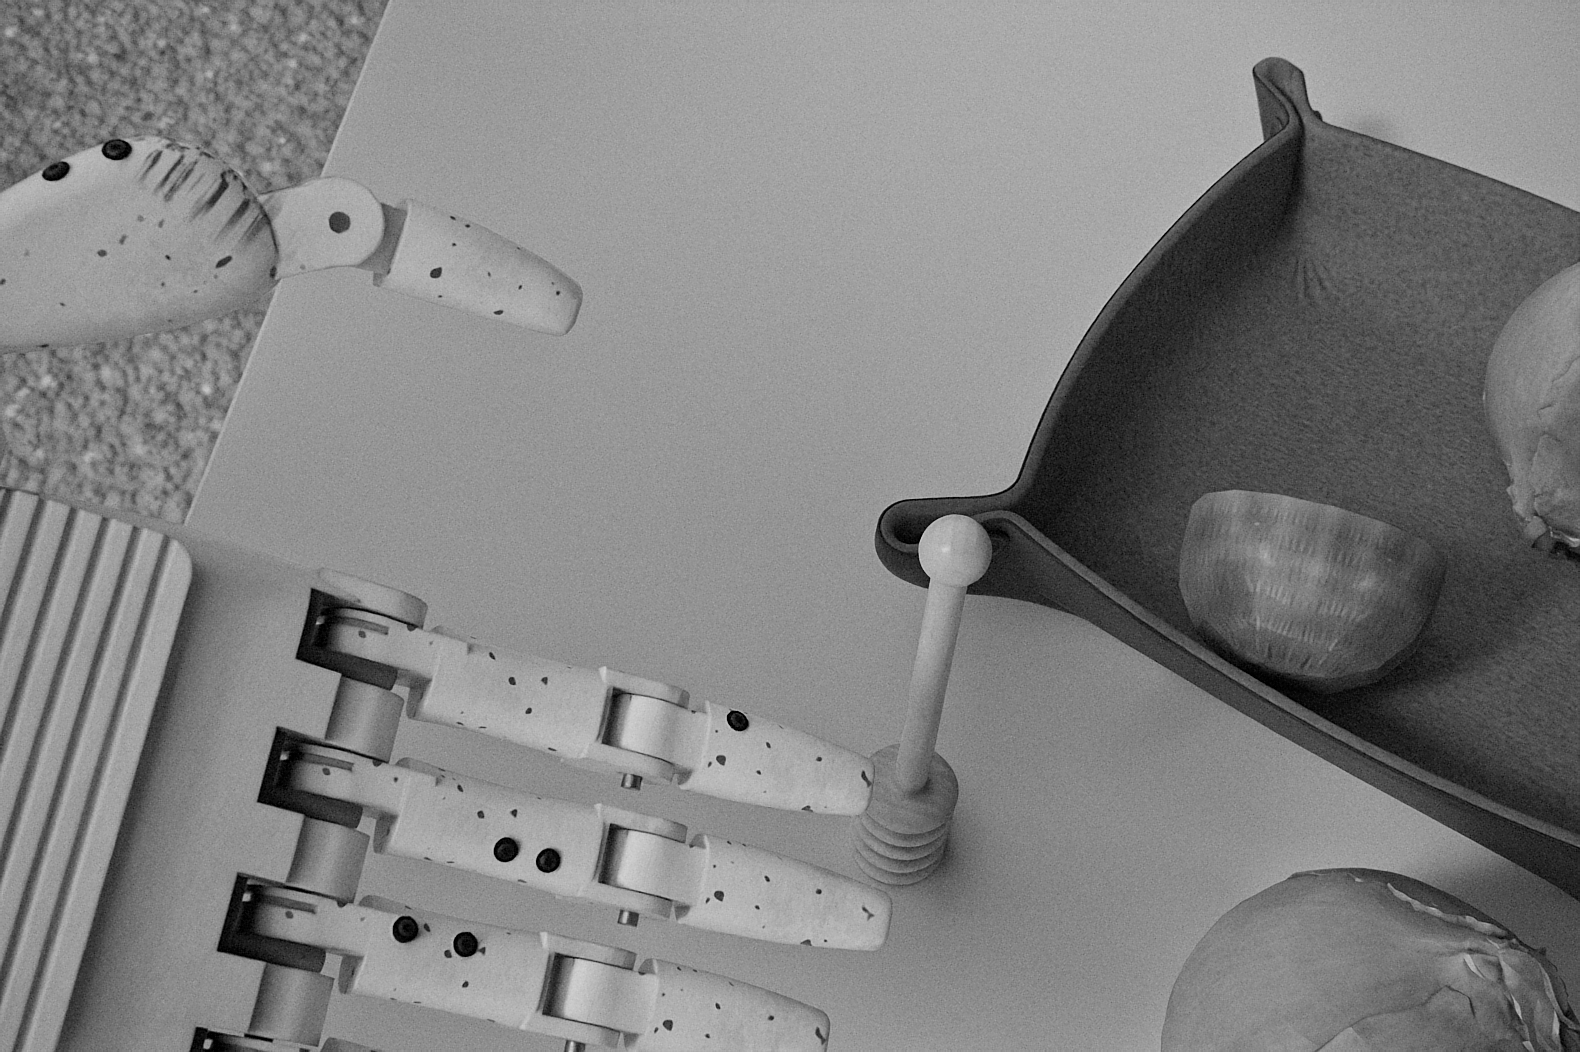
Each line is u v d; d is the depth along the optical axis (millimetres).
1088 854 421
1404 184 511
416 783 280
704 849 299
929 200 540
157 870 255
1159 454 481
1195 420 490
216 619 264
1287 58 587
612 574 456
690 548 463
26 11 1717
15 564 250
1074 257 530
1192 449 485
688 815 420
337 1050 271
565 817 290
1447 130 572
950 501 429
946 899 412
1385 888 352
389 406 482
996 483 481
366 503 464
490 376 490
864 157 548
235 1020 259
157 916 254
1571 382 431
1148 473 478
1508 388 448
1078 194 545
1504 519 479
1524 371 442
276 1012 264
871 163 547
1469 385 506
